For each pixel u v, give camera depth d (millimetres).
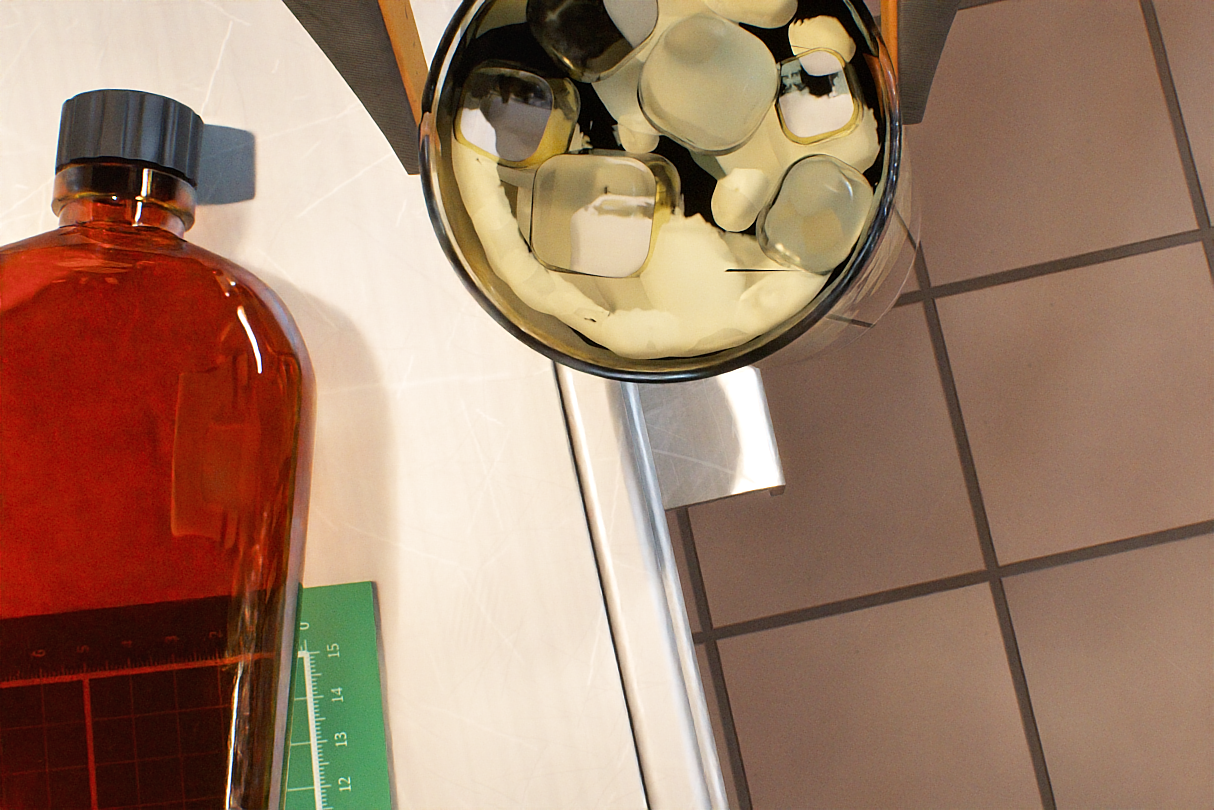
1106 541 1301
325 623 544
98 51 570
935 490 1309
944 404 1316
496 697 543
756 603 1302
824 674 1295
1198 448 1307
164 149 537
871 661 1295
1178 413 1311
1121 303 1321
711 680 1297
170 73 568
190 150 544
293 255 560
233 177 564
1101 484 1306
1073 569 1300
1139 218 1328
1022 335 1320
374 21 345
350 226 561
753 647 1299
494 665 544
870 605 1300
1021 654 1293
